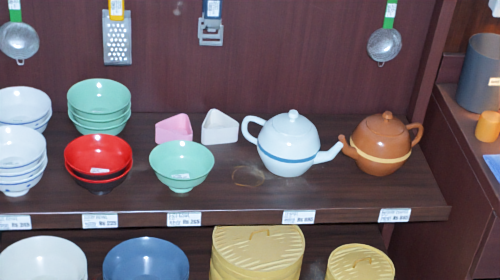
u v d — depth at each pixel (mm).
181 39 1585
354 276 1738
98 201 1458
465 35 1711
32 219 1405
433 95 1778
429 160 1809
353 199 1553
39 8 1493
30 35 1437
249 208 1495
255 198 1519
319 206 1524
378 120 1578
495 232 1523
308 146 1532
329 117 1755
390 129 1564
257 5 1562
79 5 1502
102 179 1411
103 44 1450
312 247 1925
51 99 1628
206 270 1824
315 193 1552
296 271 1708
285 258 1682
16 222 1402
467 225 1615
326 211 1508
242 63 1644
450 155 1691
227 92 1686
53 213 1404
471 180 1592
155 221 1455
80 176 1411
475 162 1572
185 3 1534
